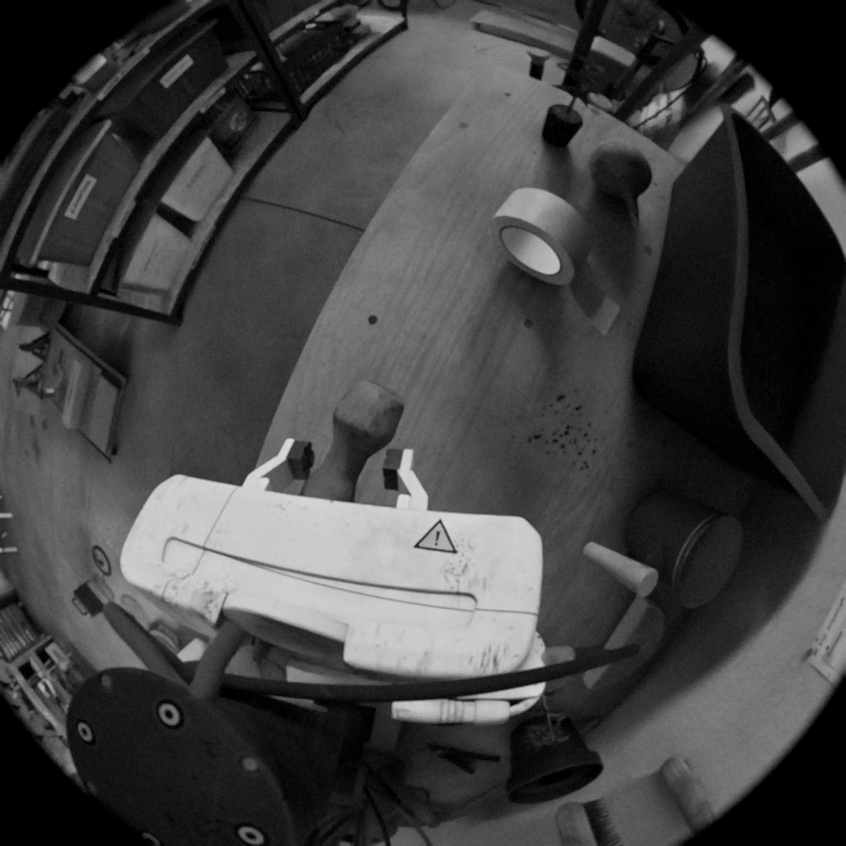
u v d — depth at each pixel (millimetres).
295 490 331
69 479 1319
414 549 140
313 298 1195
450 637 112
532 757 277
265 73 777
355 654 106
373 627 115
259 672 358
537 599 122
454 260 306
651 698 302
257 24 422
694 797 87
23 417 1310
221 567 131
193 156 776
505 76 275
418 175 298
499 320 310
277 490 193
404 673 103
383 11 978
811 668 86
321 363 319
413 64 1057
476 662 104
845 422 146
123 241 784
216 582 125
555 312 307
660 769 168
